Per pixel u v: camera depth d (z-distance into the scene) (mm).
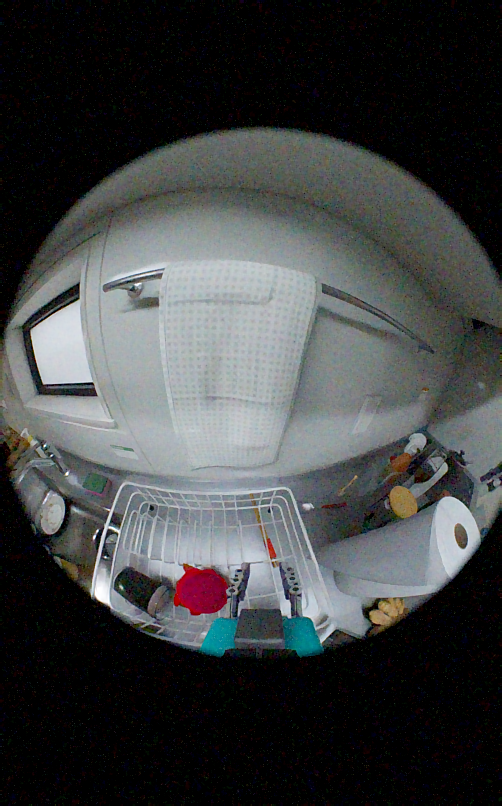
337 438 343
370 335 216
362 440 388
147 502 237
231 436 193
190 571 109
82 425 189
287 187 66
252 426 181
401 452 484
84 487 164
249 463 229
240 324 131
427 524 54
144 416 214
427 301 186
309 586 121
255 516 290
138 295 125
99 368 156
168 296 98
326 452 366
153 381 190
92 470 241
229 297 114
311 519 282
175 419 162
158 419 223
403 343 238
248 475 350
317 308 130
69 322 152
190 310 110
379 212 56
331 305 182
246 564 120
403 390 322
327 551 170
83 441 207
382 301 184
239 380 156
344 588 89
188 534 203
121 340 147
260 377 152
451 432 419
